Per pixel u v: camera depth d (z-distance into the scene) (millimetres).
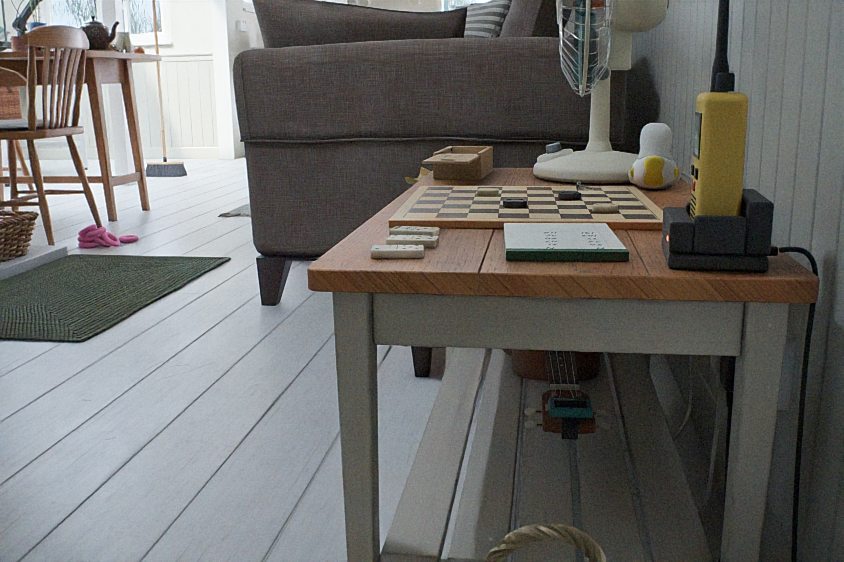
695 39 1507
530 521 828
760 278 643
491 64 1943
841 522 721
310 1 2116
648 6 1214
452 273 678
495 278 673
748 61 1104
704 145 660
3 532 1094
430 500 873
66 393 1603
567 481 910
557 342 708
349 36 2102
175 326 2050
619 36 1261
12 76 3610
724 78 650
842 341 735
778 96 958
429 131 2030
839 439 734
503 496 880
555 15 2067
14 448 1355
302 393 1595
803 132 861
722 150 657
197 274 2586
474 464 955
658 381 1631
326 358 1798
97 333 1979
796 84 887
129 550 1053
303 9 2093
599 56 1274
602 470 935
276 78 2028
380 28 2079
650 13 1220
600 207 910
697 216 662
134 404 1546
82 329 2009
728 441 950
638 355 1327
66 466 1290
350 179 2110
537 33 2065
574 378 1056
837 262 753
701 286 650
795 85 891
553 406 915
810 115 837
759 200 655
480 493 887
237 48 6748
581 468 941
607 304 694
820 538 774
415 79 1983
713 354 690
